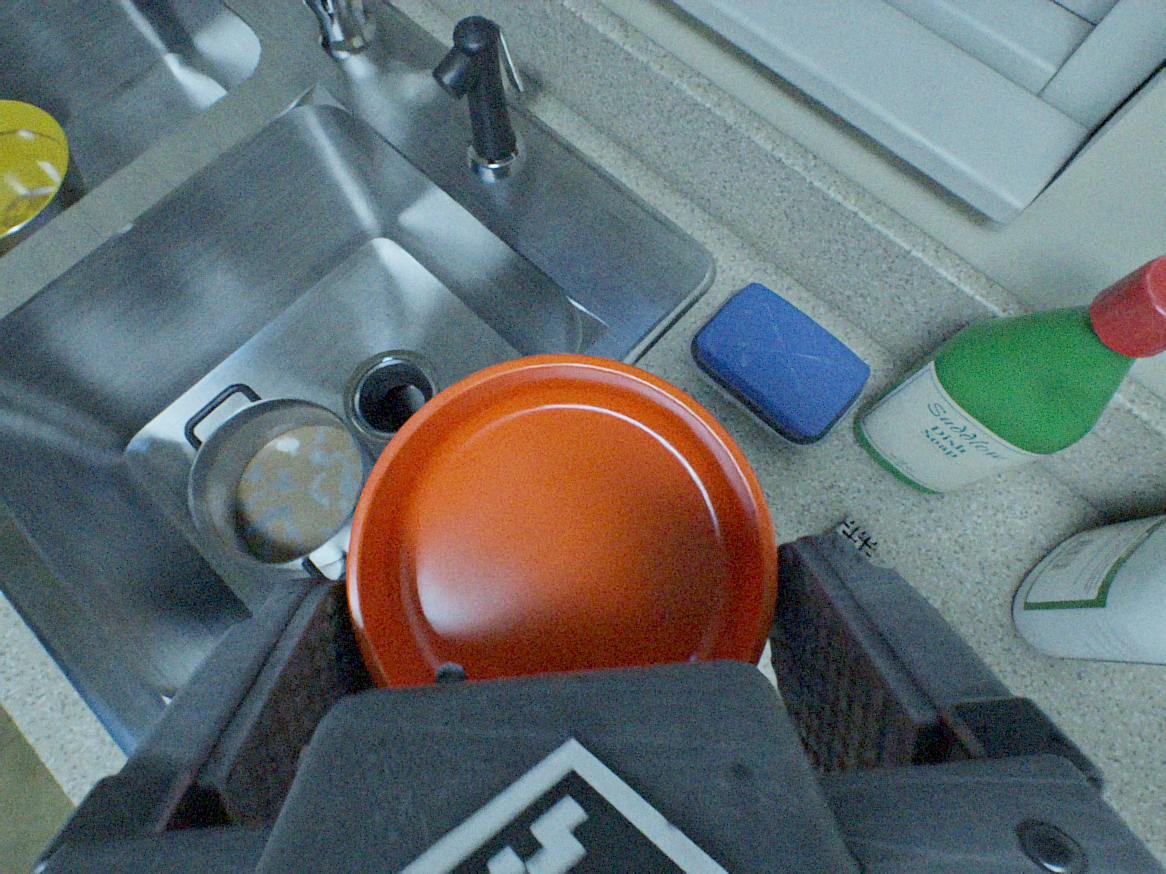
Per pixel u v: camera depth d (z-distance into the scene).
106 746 0.417
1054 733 0.068
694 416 0.110
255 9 0.598
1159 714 0.418
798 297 0.509
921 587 0.442
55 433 0.591
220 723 0.079
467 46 0.431
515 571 0.123
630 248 0.519
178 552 0.620
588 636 0.121
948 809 0.055
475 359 0.707
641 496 0.125
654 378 0.111
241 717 0.081
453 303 0.722
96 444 0.639
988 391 0.335
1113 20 0.304
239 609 0.615
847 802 0.056
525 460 0.126
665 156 0.516
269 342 0.712
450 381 0.701
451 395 0.112
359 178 0.657
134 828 0.065
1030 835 0.052
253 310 0.694
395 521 0.122
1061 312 0.302
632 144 0.536
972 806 0.055
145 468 0.670
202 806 0.073
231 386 0.627
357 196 0.683
